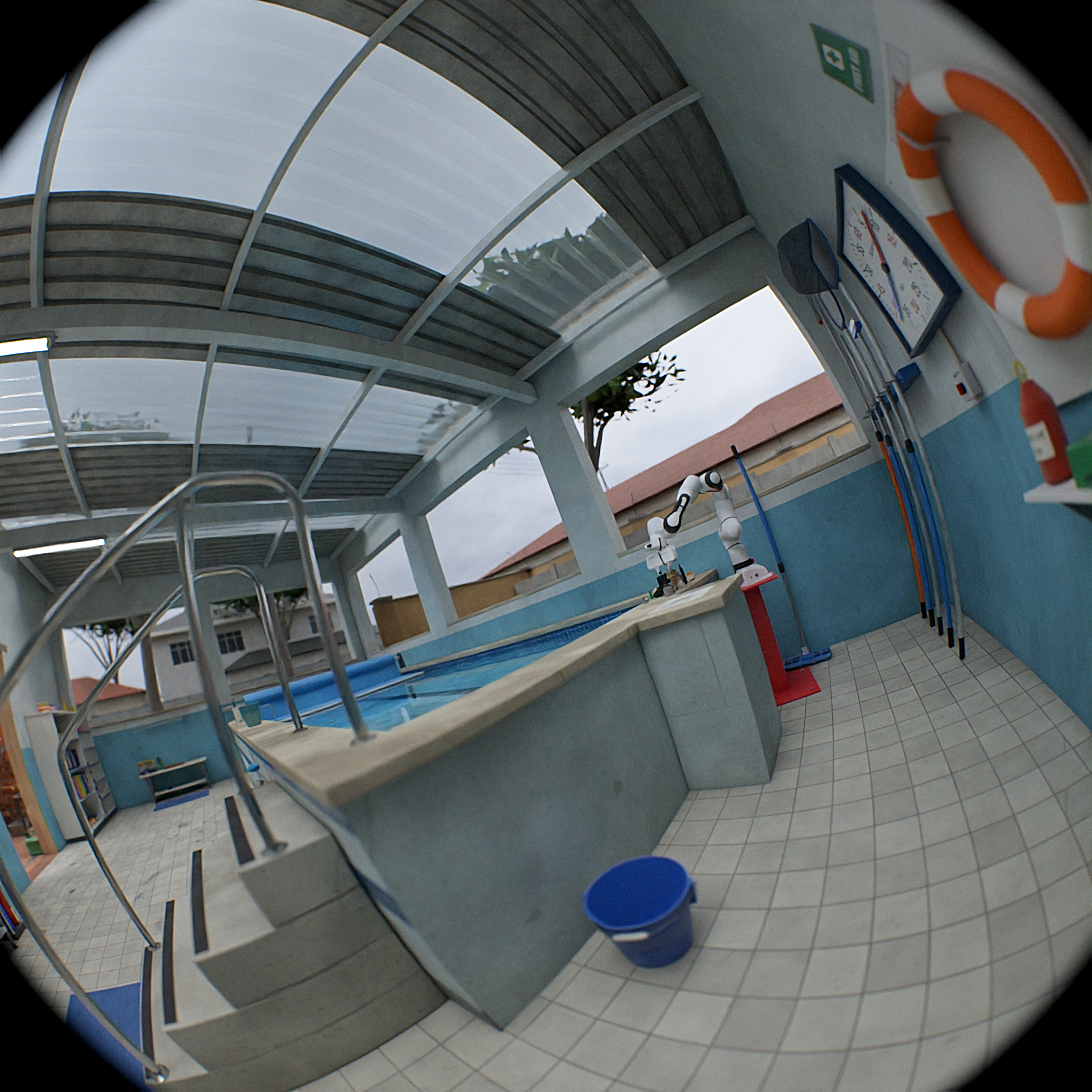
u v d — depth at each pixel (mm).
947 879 350
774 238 1920
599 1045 371
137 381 1475
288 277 1590
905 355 1170
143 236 732
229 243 1141
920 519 1492
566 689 1146
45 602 2196
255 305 1622
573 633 3341
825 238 1115
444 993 586
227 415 2338
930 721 953
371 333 2350
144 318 992
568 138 1330
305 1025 294
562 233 2030
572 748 1068
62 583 2506
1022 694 632
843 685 1678
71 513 1876
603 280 2618
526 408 3707
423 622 7581
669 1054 297
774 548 2453
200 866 660
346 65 534
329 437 3275
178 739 3451
